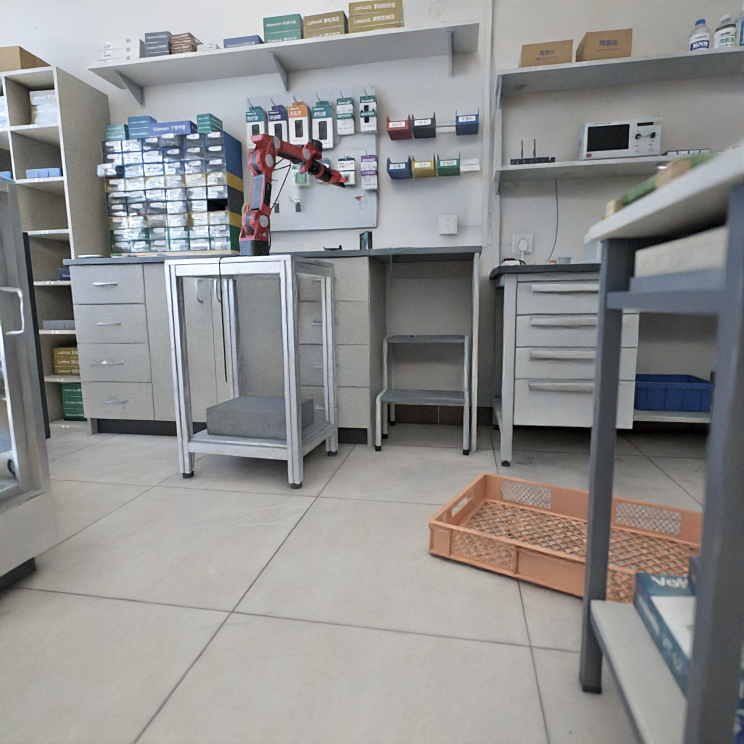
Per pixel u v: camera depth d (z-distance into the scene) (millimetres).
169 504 1553
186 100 2508
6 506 1059
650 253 623
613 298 671
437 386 2474
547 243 2280
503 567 1129
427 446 2126
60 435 2382
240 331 2138
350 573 1147
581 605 1017
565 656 873
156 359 2236
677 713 556
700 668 407
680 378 2129
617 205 663
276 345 2116
